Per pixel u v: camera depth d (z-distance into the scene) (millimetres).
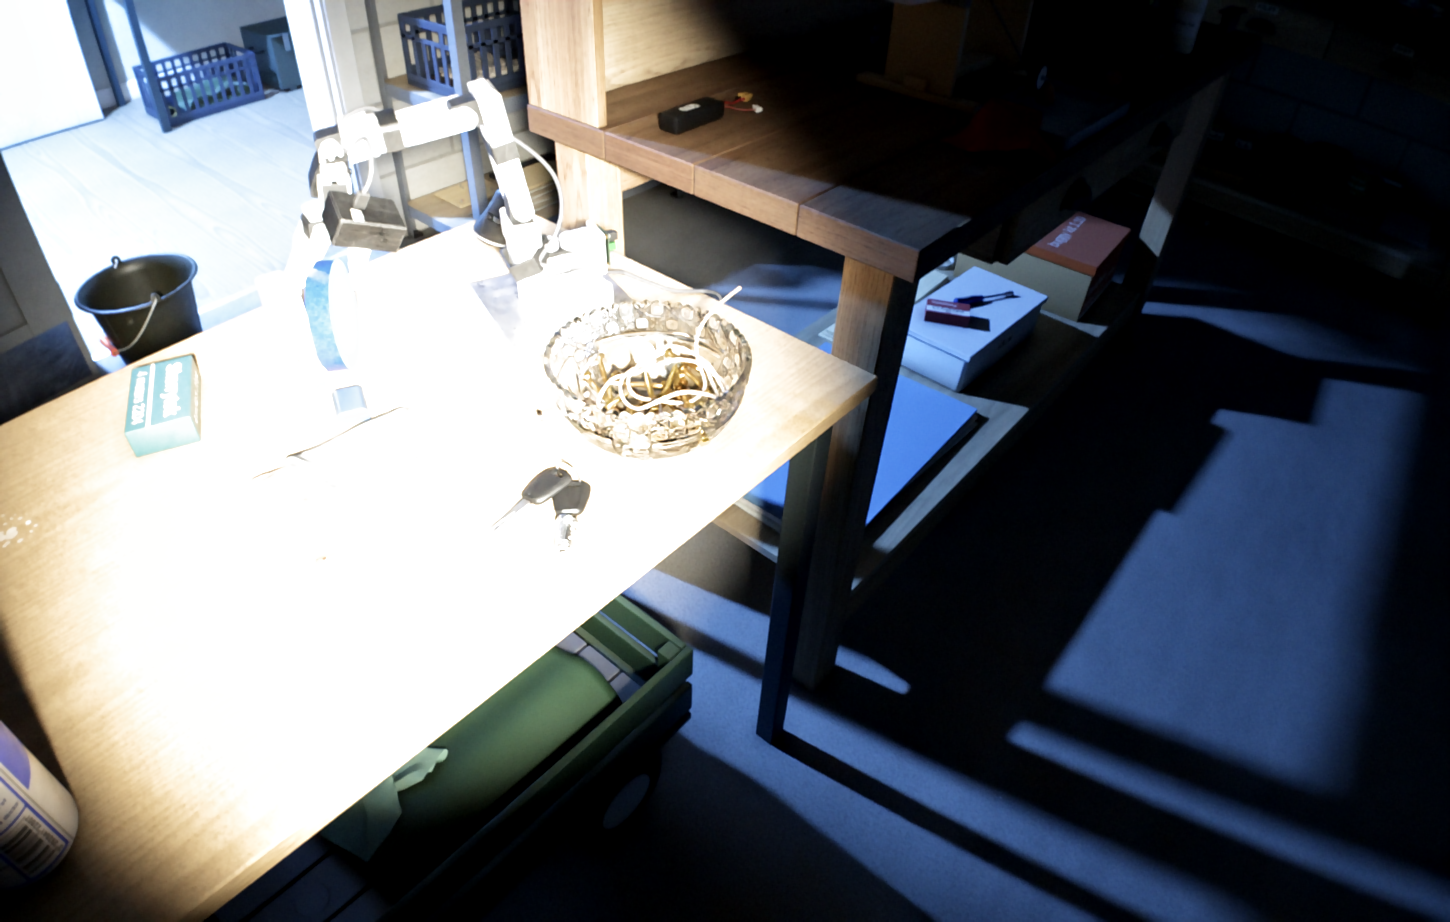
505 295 1010
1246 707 1514
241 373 902
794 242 2854
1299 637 1643
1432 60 2297
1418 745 1449
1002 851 1303
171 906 483
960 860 1290
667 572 1715
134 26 3212
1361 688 1548
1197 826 1335
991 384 1919
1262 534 1868
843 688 1523
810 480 1017
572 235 974
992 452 1767
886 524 1562
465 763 1074
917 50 1230
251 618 655
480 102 806
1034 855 1298
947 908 1233
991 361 1948
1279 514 1922
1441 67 2288
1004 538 1828
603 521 754
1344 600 1722
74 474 770
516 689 1185
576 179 1229
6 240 1789
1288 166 3127
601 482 792
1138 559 1795
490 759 1079
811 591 1355
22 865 467
